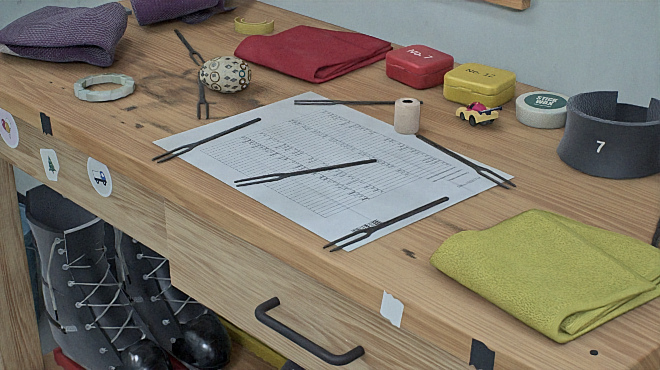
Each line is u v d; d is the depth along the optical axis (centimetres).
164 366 160.2
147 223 125.2
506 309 87.3
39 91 135.2
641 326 86.5
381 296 92.5
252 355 182.0
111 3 147.7
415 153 117.0
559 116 122.3
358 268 95.1
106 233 217.9
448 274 92.3
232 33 155.9
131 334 163.6
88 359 164.0
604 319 86.6
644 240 99.3
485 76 129.2
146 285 168.9
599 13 125.7
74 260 160.7
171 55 147.3
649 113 118.0
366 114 127.5
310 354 105.6
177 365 176.1
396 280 93.2
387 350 96.2
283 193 108.5
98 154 122.3
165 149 118.5
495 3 133.8
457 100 129.9
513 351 83.5
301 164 114.7
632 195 107.7
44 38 141.1
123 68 142.7
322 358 98.1
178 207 115.3
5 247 165.2
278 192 108.7
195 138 121.2
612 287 88.3
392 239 99.9
